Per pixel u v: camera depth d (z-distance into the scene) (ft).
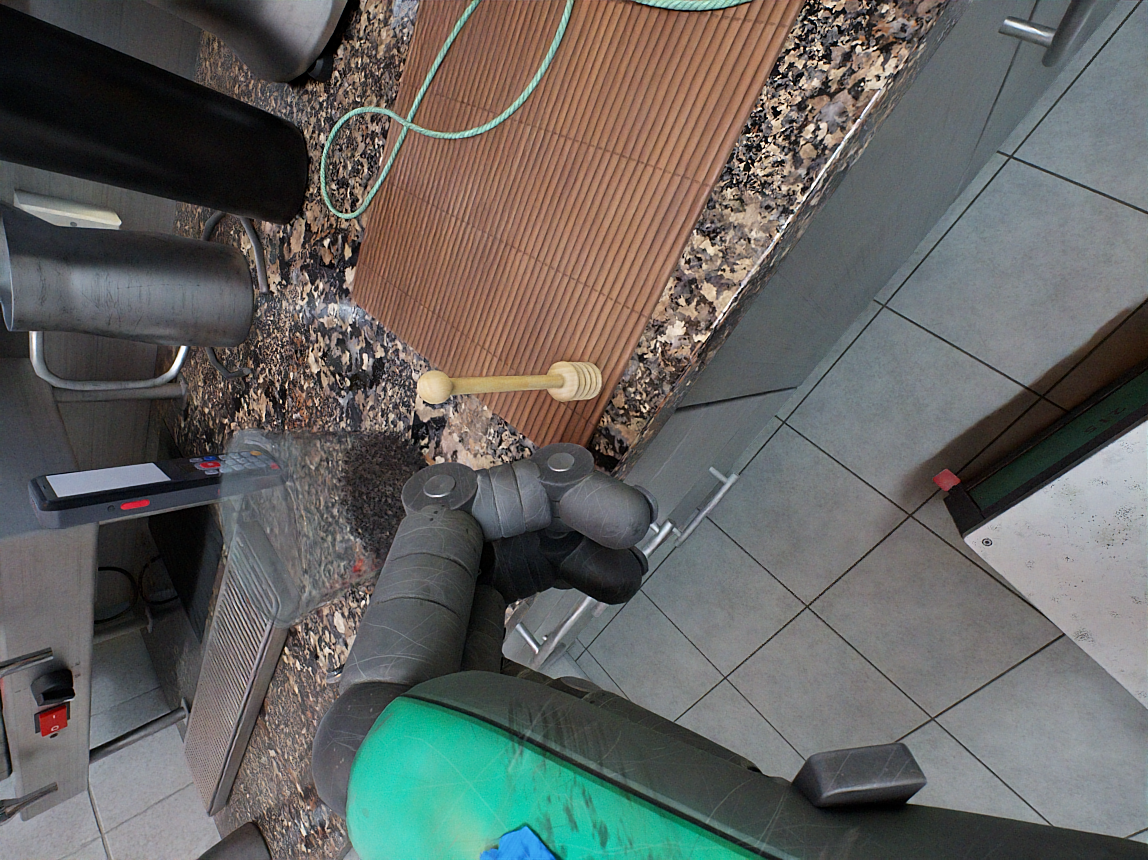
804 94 0.609
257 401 1.633
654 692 4.201
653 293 0.745
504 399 0.948
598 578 0.446
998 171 2.599
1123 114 2.298
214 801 2.181
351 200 1.204
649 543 1.693
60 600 1.442
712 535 3.759
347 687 0.293
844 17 0.576
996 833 0.181
